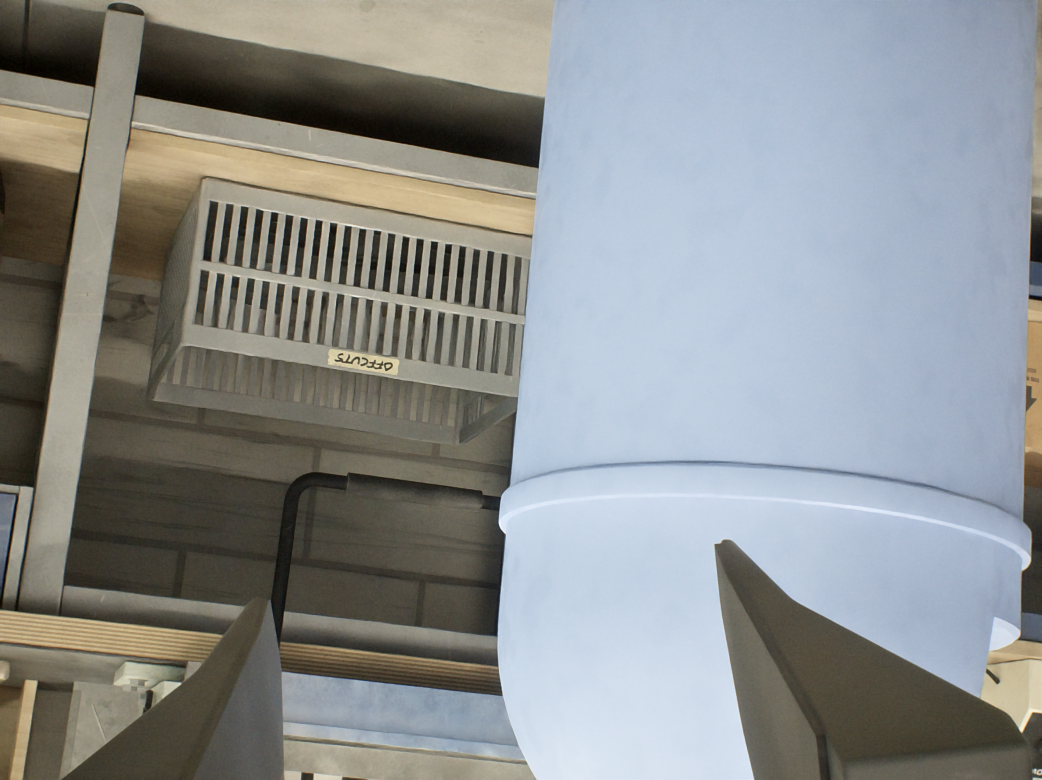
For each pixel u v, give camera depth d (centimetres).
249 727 26.3
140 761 23.6
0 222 271.6
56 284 316.4
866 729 21.9
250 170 259.1
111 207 247.5
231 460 317.7
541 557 162.6
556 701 158.9
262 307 294.9
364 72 268.9
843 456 153.7
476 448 329.3
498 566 325.8
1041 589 351.7
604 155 167.6
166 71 275.3
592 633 155.8
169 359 266.5
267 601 28.7
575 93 173.5
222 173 261.3
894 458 154.8
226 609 241.1
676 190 161.6
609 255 164.2
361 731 229.4
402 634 246.3
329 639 243.7
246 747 26.0
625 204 164.3
